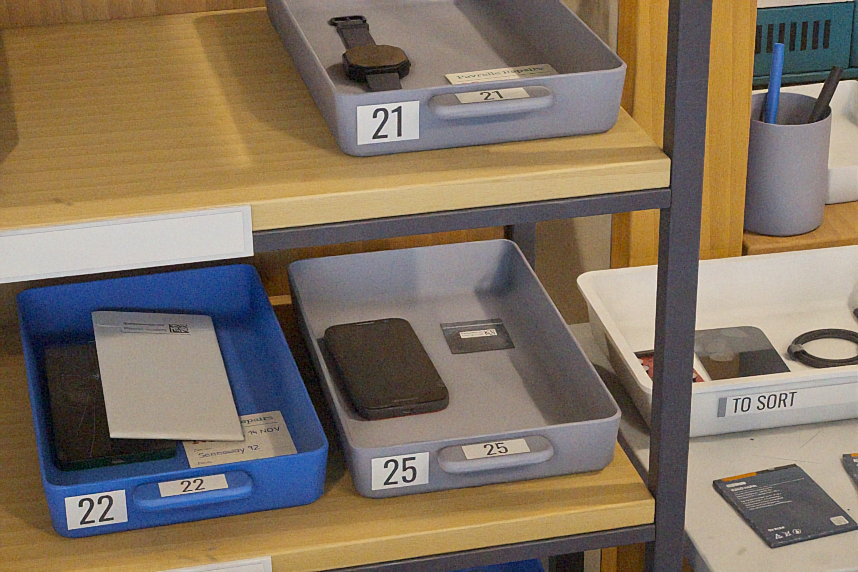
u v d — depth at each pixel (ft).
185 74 4.088
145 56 4.198
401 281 4.774
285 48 4.234
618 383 4.812
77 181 3.562
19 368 4.504
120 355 4.391
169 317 4.605
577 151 3.666
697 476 4.409
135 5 4.443
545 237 5.934
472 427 4.205
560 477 4.038
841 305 5.146
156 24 4.399
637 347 4.950
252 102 3.929
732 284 5.080
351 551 3.835
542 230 5.959
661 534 3.993
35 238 3.385
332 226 3.515
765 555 4.115
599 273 5.008
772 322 5.068
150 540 3.841
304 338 4.527
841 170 5.427
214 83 4.035
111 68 4.129
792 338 4.984
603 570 5.717
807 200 5.243
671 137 3.620
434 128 3.638
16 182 3.562
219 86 4.018
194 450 4.124
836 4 6.244
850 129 5.985
